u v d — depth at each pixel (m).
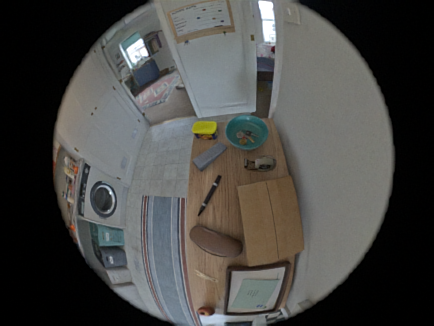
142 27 1.280
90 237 0.532
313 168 0.244
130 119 1.375
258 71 1.445
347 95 0.090
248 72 1.062
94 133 0.735
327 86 0.135
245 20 0.505
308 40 0.111
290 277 0.192
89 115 0.607
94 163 0.741
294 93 0.282
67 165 0.398
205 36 0.691
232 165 0.406
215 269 0.254
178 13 0.378
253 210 0.250
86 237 0.438
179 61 0.902
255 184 0.276
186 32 0.613
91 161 0.695
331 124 0.157
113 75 0.812
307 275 0.146
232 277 0.227
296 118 0.309
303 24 0.081
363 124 0.072
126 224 1.084
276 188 0.262
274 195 0.256
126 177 1.271
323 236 0.158
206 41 0.744
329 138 0.171
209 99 1.424
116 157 1.120
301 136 0.296
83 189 0.540
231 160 0.415
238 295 0.181
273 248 0.198
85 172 0.610
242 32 0.644
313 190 0.241
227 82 1.206
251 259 0.195
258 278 0.211
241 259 0.263
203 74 1.099
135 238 0.990
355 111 0.083
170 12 0.333
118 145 1.156
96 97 0.652
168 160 1.433
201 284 0.225
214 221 0.331
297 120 0.305
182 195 1.202
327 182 0.183
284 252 0.187
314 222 0.213
